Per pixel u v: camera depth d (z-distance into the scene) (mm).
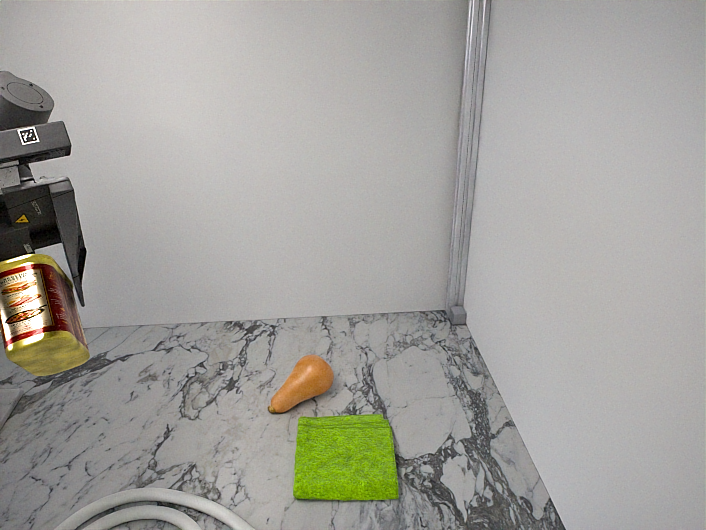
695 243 454
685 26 451
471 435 872
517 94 820
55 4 877
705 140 436
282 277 1131
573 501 694
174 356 1055
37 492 770
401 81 982
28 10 876
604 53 578
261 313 1163
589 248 630
